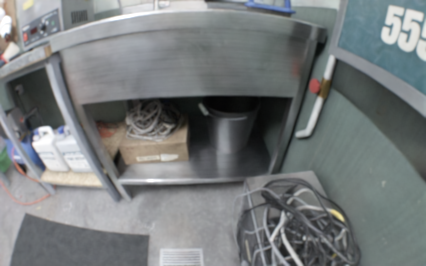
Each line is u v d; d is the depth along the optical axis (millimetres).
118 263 546
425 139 204
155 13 328
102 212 720
